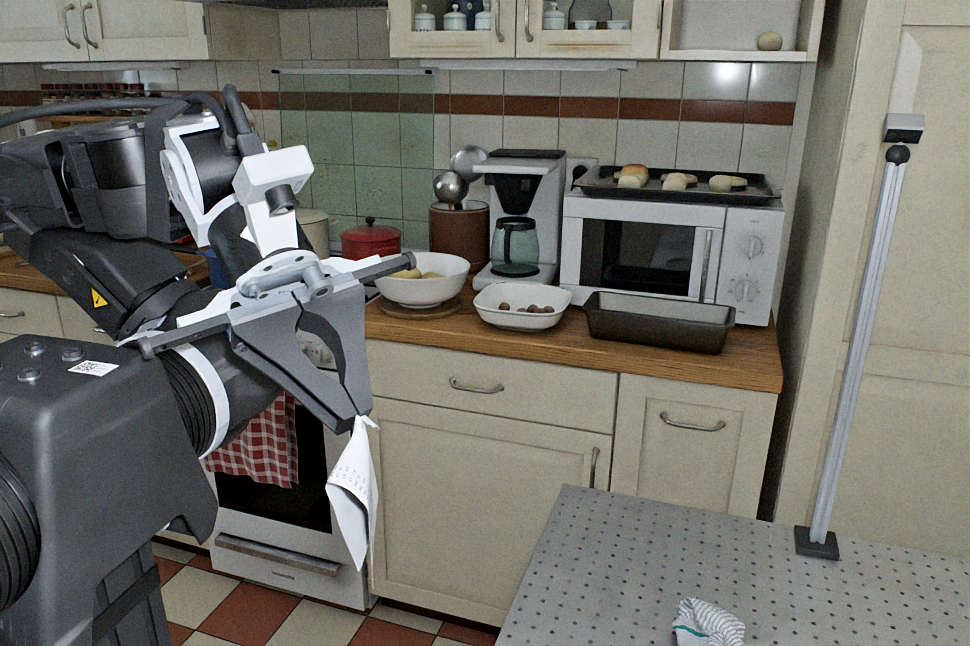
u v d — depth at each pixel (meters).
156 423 0.421
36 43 1.883
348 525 0.415
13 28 1.894
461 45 1.508
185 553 2.103
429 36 1.524
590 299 1.430
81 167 0.486
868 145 1.108
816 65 1.570
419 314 1.511
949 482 1.241
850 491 1.307
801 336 1.323
